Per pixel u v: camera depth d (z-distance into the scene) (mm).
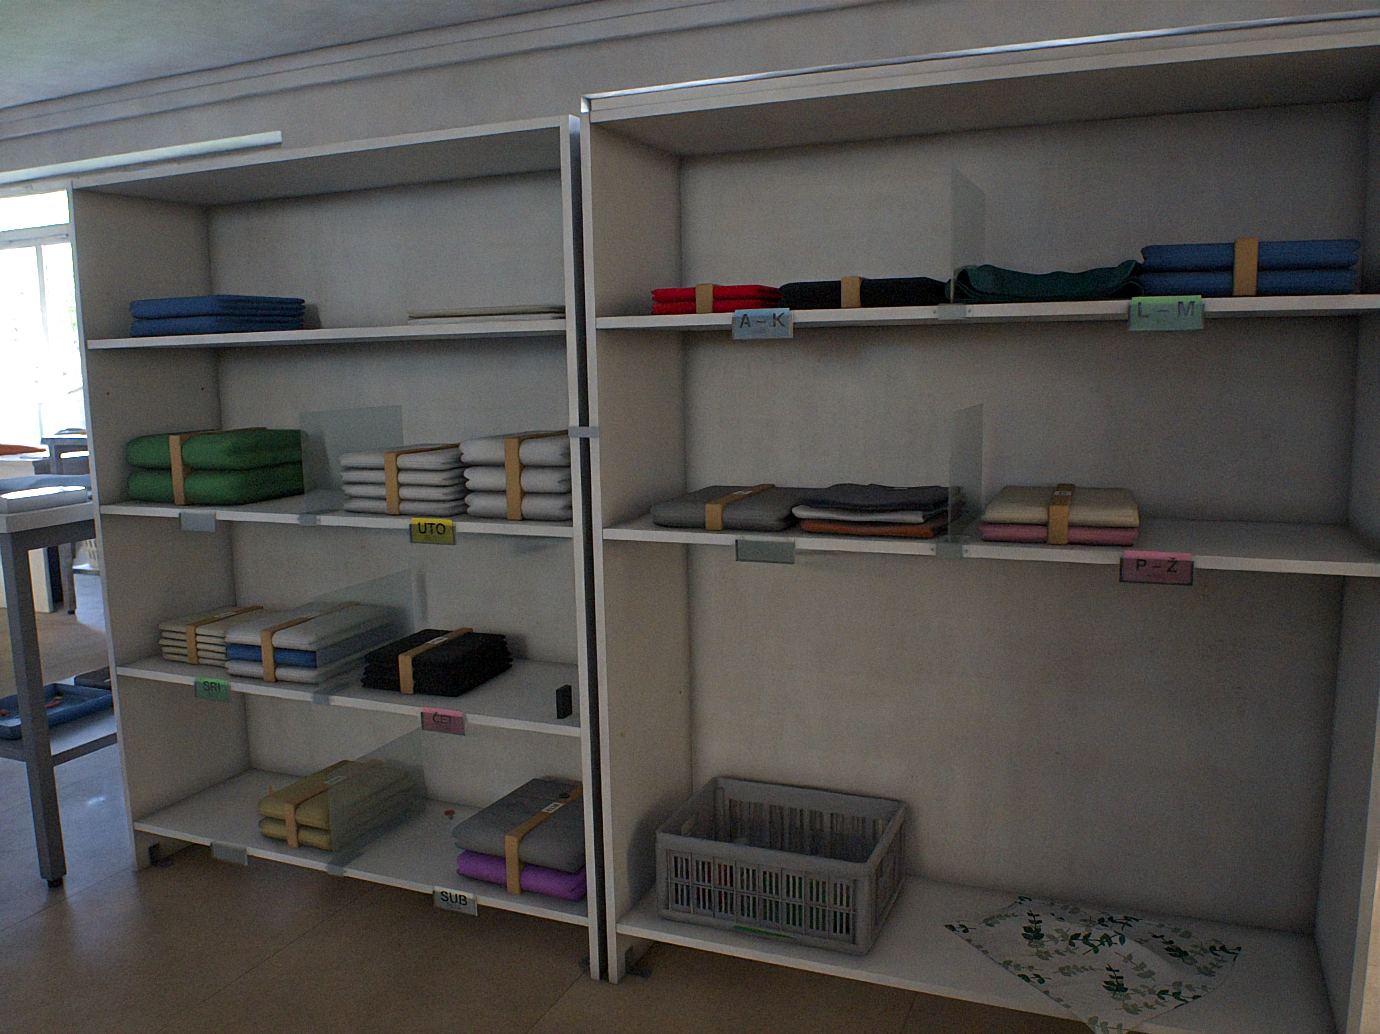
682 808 2125
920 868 2180
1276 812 1908
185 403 2612
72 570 5219
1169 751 1965
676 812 2107
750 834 2315
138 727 2520
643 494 2071
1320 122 1735
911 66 1618
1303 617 1849
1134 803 2002
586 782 2009
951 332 2010
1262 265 1506
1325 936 1793
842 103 1718
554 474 1999
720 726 2306
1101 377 1922
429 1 5159
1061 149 1893
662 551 2161
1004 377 1985
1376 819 1512
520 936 2226
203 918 2308
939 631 2098
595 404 1892
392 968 2111
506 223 2332
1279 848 1914
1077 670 2008
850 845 2183
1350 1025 1561
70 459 5307
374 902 2375
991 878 2126
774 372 2151
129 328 2457
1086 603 1986
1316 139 1741
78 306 2342
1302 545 1619
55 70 6067
